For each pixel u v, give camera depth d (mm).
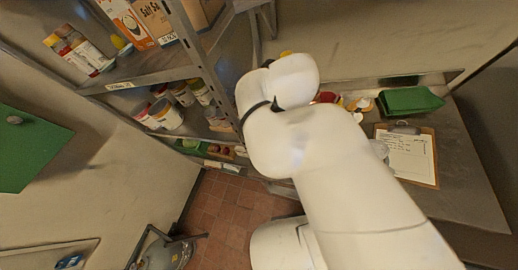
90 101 686
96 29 692
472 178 363
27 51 532
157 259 961
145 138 999
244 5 306
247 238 1234
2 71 494
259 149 125
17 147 477
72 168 688
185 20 218
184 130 790
